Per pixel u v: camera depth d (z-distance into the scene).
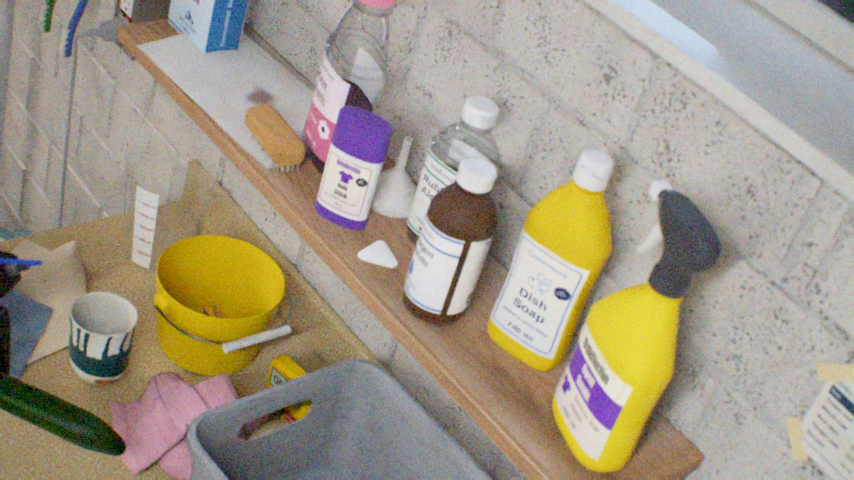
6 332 1.318
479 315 1.286
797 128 1.056
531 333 1.221
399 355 1.548
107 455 1.432
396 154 1.470
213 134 1.437
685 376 1.205
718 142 1.118
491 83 1.323
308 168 1.416
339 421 1.467
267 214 1.710
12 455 1.393
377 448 1.453
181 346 1.547
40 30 2.159
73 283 1.628
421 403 1.535
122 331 1.521
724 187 1.123
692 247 1.011
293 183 1.386
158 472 1.432
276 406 1.373
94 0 1.972
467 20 1.333
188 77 1.499
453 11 1.352
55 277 1.626
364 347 1.587
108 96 2.005
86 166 2.121
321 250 1.319
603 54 1.197
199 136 1.804
